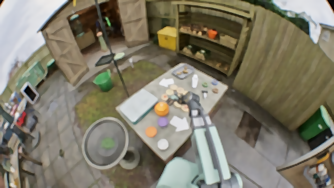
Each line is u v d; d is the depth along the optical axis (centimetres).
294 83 87.9
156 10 299.7
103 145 86.1
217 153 32.5
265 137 136.2
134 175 124.1
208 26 219.7
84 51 431.3
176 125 77.9
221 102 187.1
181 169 46.7
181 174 45.2
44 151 131.7
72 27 340.2
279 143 122.9
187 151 141.1
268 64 114.8
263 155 119.2
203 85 99.2
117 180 118.9
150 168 129.8
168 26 321.3
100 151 82.7
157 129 77.0
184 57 285.7
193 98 56.3
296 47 58.8
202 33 210.0
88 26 407.1
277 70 106.2
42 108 211.7
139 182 118.4
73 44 200.2
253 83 157.8
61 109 201.0
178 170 46.5
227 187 25.5
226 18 183.4
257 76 143.6
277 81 115.1
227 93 199.5
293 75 84.4
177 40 260.9
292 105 104.9
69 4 120.3
